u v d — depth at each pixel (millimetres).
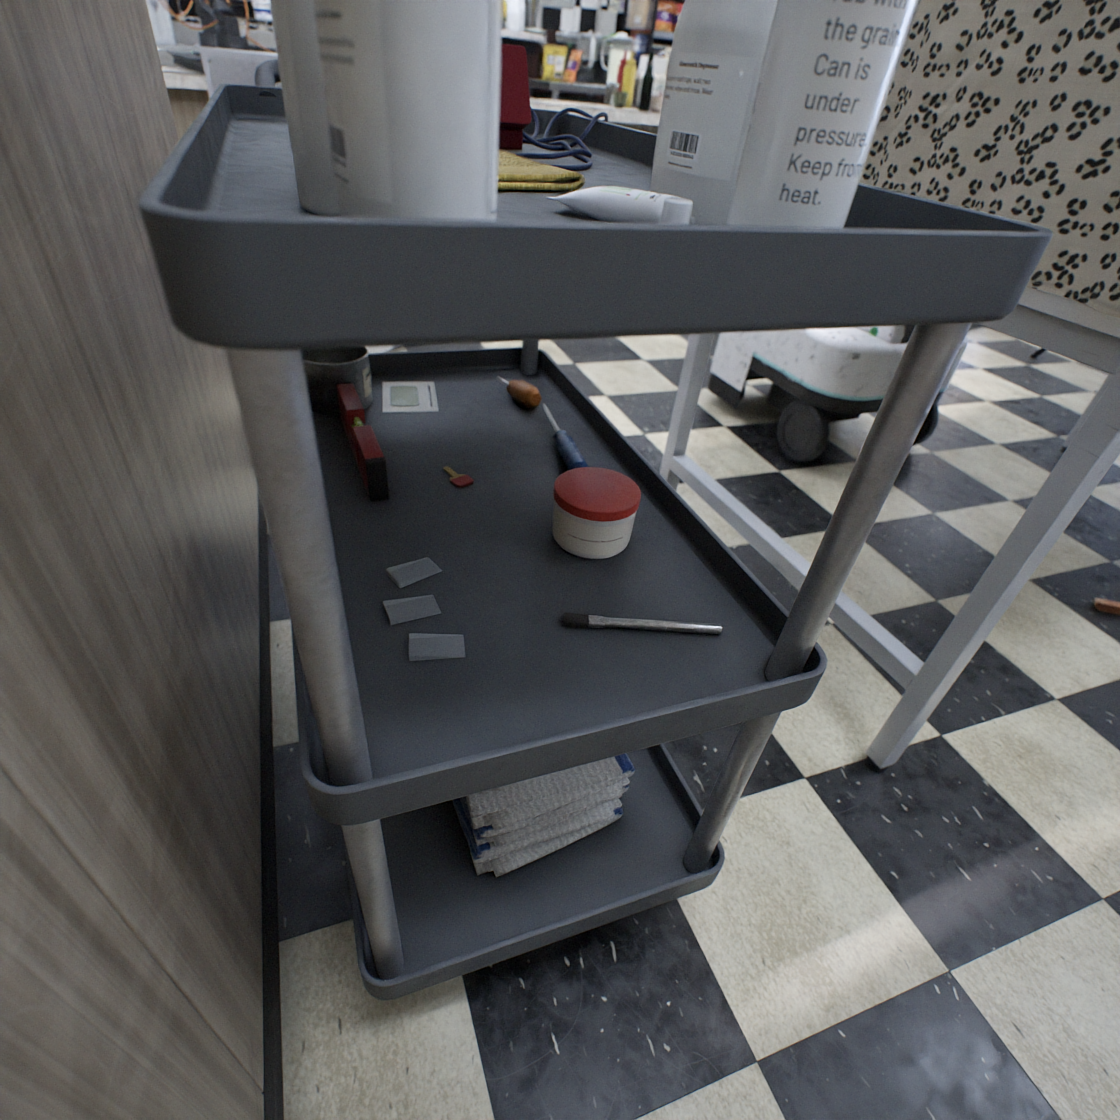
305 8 308
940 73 745
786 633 526
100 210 543
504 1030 741
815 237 275
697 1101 704
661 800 843
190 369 838
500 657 554
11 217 362
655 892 714
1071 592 1528
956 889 921
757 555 1544
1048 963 850
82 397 428
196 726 578
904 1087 730
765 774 1050
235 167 479
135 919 374
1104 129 618
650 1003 775
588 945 821
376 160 252
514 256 237
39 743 298
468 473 797
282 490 281
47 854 289
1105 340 664
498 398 984
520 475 804
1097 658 1346
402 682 523
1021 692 1248
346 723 390
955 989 816
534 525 719
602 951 817
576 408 968
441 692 518
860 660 1283
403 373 1028
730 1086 717
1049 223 672
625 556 687
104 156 584
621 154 730
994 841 987
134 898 377
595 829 789
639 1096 703
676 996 784
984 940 867
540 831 754
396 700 508
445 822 794
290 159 535
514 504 750
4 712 273
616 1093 704
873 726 1150
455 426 897
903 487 1879
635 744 492
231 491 1020
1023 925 888
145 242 695
